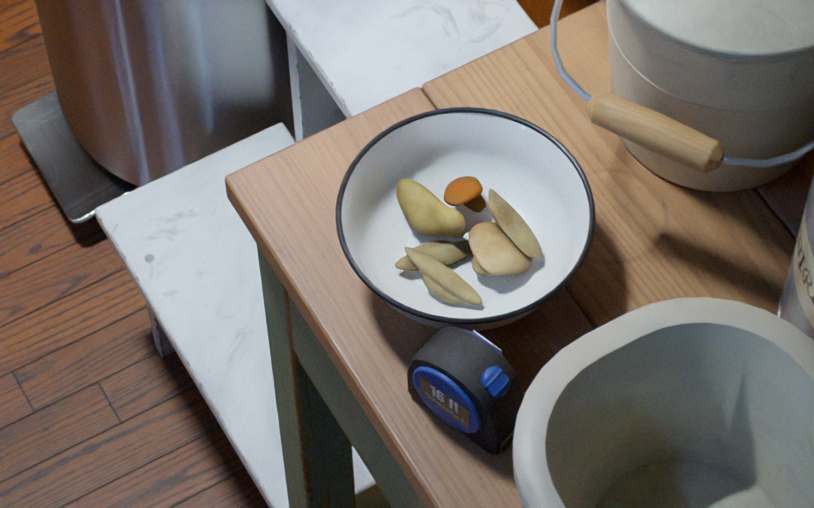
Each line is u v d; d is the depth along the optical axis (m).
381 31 1.937
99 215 2.135
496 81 1.506
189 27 2.085
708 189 1.451
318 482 1.764
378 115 1.491
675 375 1.297
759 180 1.447
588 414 1.280
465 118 1.424
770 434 1.300
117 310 2.369
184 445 2.281
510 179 1.439
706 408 1.315
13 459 2.273
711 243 1.433
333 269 1.424
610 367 1.266
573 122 1.487
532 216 1.429
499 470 1.345
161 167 2.290
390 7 1.951
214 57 2.125
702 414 1.320
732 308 1.272
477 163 1.443
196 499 2.246
